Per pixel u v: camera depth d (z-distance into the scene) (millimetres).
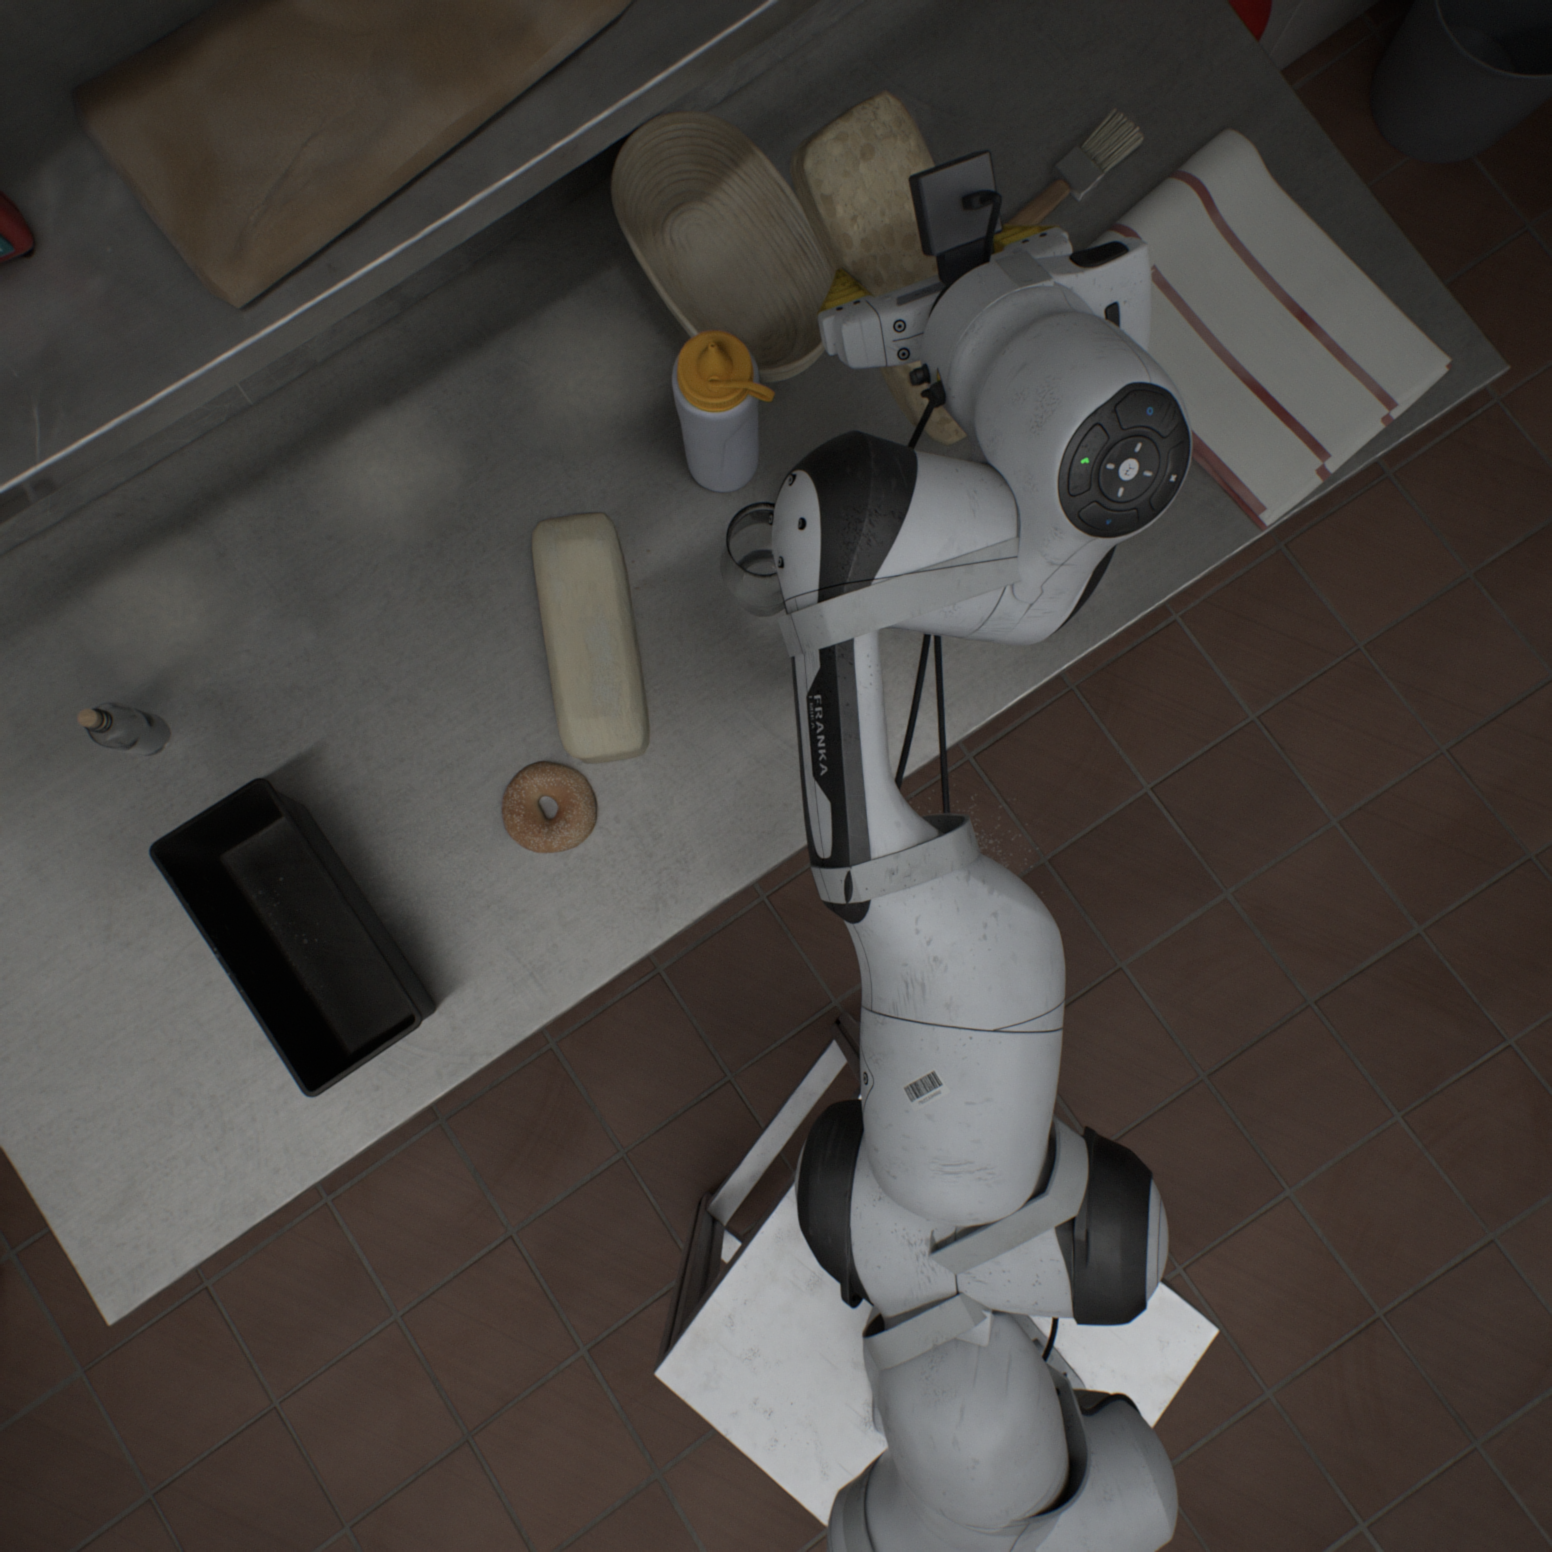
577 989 1114
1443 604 2048
